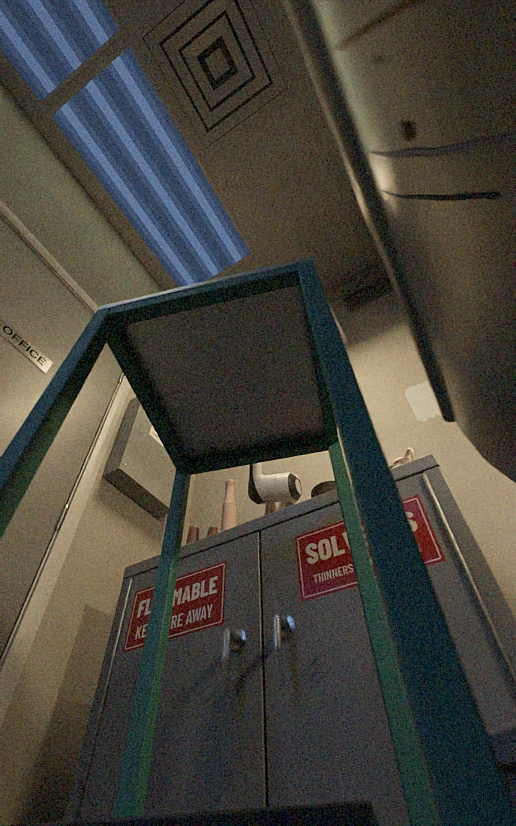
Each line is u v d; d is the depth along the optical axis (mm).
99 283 2009
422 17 100
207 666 825
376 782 572
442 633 203
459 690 184
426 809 422
